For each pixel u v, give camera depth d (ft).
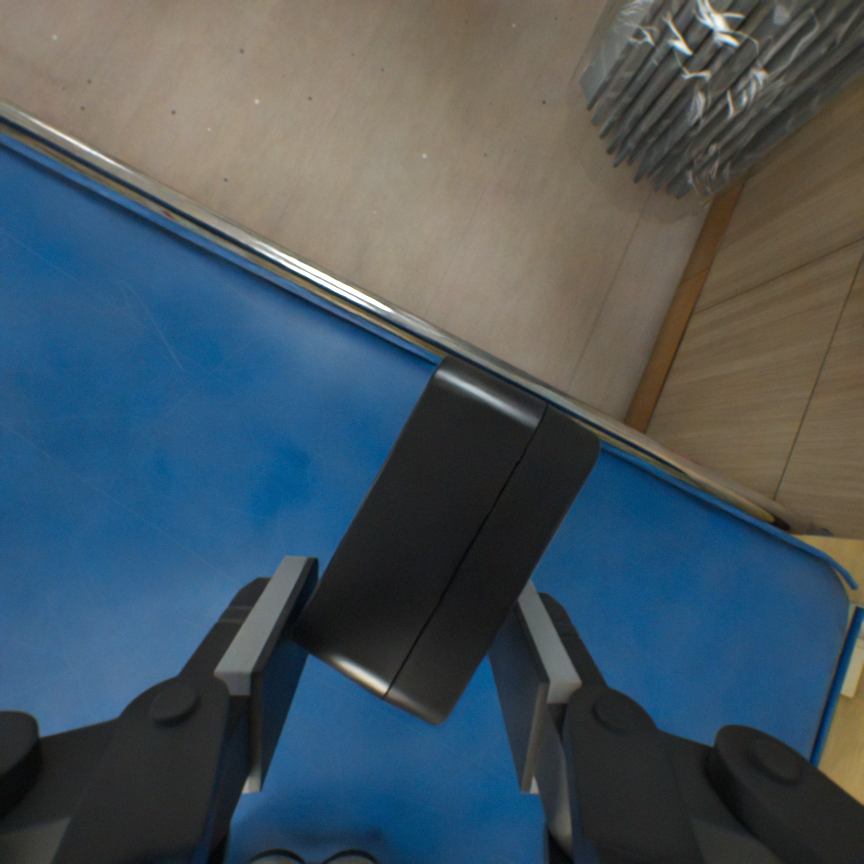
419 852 0.743
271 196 3.069
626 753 0.172
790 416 2.094
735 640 0.895
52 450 0.669
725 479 1.416
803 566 0.946
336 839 0.716
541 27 3.529
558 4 3.567
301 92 3.141
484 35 3.432
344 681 0.725
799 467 1.934
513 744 0.244
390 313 1.224
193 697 0.170
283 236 3.073
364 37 3.247
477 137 3.386
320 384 0.750
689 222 3.723
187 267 0.729
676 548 0.877
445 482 0.228
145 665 0.670
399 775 0.739
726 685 0.885
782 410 2.152
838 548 1.271
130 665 0.667
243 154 3.045
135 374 0.698
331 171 3.158
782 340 2.355
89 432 0.680
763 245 2.877
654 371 3.414
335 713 0.720
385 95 3.259
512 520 0.226
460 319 3.297
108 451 0.682
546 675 0.214
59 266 0.690
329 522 0.734
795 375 2.174
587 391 3.473
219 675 0.195
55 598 0.656
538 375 3.398
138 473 0.687
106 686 0.660
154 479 0.690
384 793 0.733
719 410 2.565
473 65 3.404
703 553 0.891
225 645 0.228
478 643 0.229
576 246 3.509
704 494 0.904
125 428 0.689
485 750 0.772
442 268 3.287
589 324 3.501
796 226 2.665
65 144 1.086
